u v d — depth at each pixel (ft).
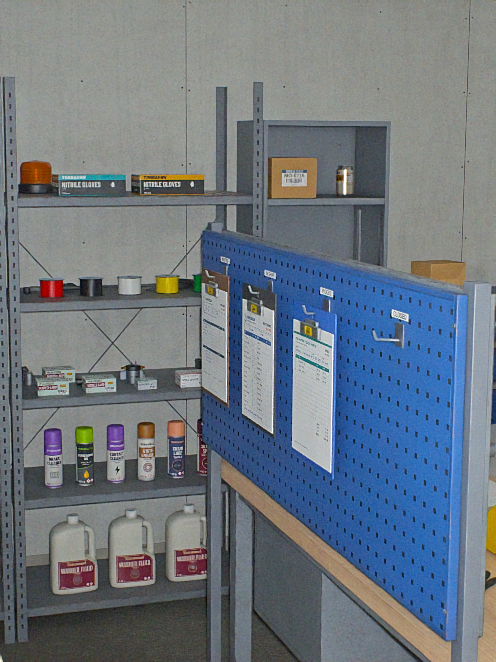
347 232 16.671
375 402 7.508
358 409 7.760
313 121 15.148
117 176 14.364
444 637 6.770
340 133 16.424
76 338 15.787
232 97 15.962
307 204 15.300
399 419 7.195
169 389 14.762
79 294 14.666
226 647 14.407
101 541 16.305
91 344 15.861
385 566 7.474
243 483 10.589
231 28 15.820
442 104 16.917
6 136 13.591
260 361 9.214
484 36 16.964
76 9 15.167
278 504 9.936
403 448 7.161
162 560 16.187
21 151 15.215
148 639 14.622
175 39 15.612
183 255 16.072
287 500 9.084
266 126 14.967
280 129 16.151
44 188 14.718
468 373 6.516
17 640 14.532
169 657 14.120
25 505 14.298
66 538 14.851
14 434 14.120
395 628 7.755
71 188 14.210
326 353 7.958
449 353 6.569
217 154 15.936
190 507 15.416
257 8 15.889
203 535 15.593
